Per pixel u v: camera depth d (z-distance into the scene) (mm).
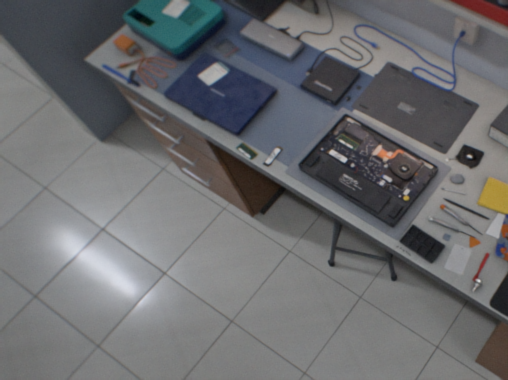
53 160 2441
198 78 1615
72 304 2155
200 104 1574
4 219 2316
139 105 1709
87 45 2162
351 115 1576
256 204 2197
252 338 2096
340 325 2117
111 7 2164
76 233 2287
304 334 2102
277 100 1601
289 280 2196
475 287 1344
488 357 1820
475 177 1489
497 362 1803
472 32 1468
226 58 1670
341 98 1602
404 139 1542
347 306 2149
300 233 2285
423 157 1514
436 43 1643
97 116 2386
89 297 2167
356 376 2034
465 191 1470
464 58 1624
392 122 1565
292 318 2129
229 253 2247
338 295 2169
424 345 2083
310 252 2248
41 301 2162
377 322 2121
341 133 1531
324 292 2174
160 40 1625
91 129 2396
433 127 1558
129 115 2539
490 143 1536
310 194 1467
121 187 2381
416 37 1675
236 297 2166
